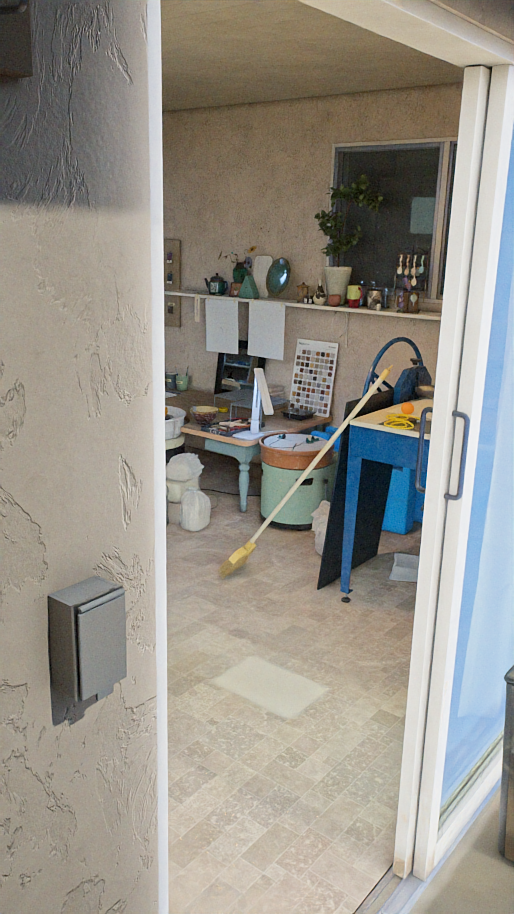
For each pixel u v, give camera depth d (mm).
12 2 668
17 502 794
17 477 788
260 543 4364
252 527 4595
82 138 773
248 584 3858
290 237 5260
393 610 3630
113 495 899
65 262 785
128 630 963
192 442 6238
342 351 5191
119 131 807
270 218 5330
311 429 5241
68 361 811
